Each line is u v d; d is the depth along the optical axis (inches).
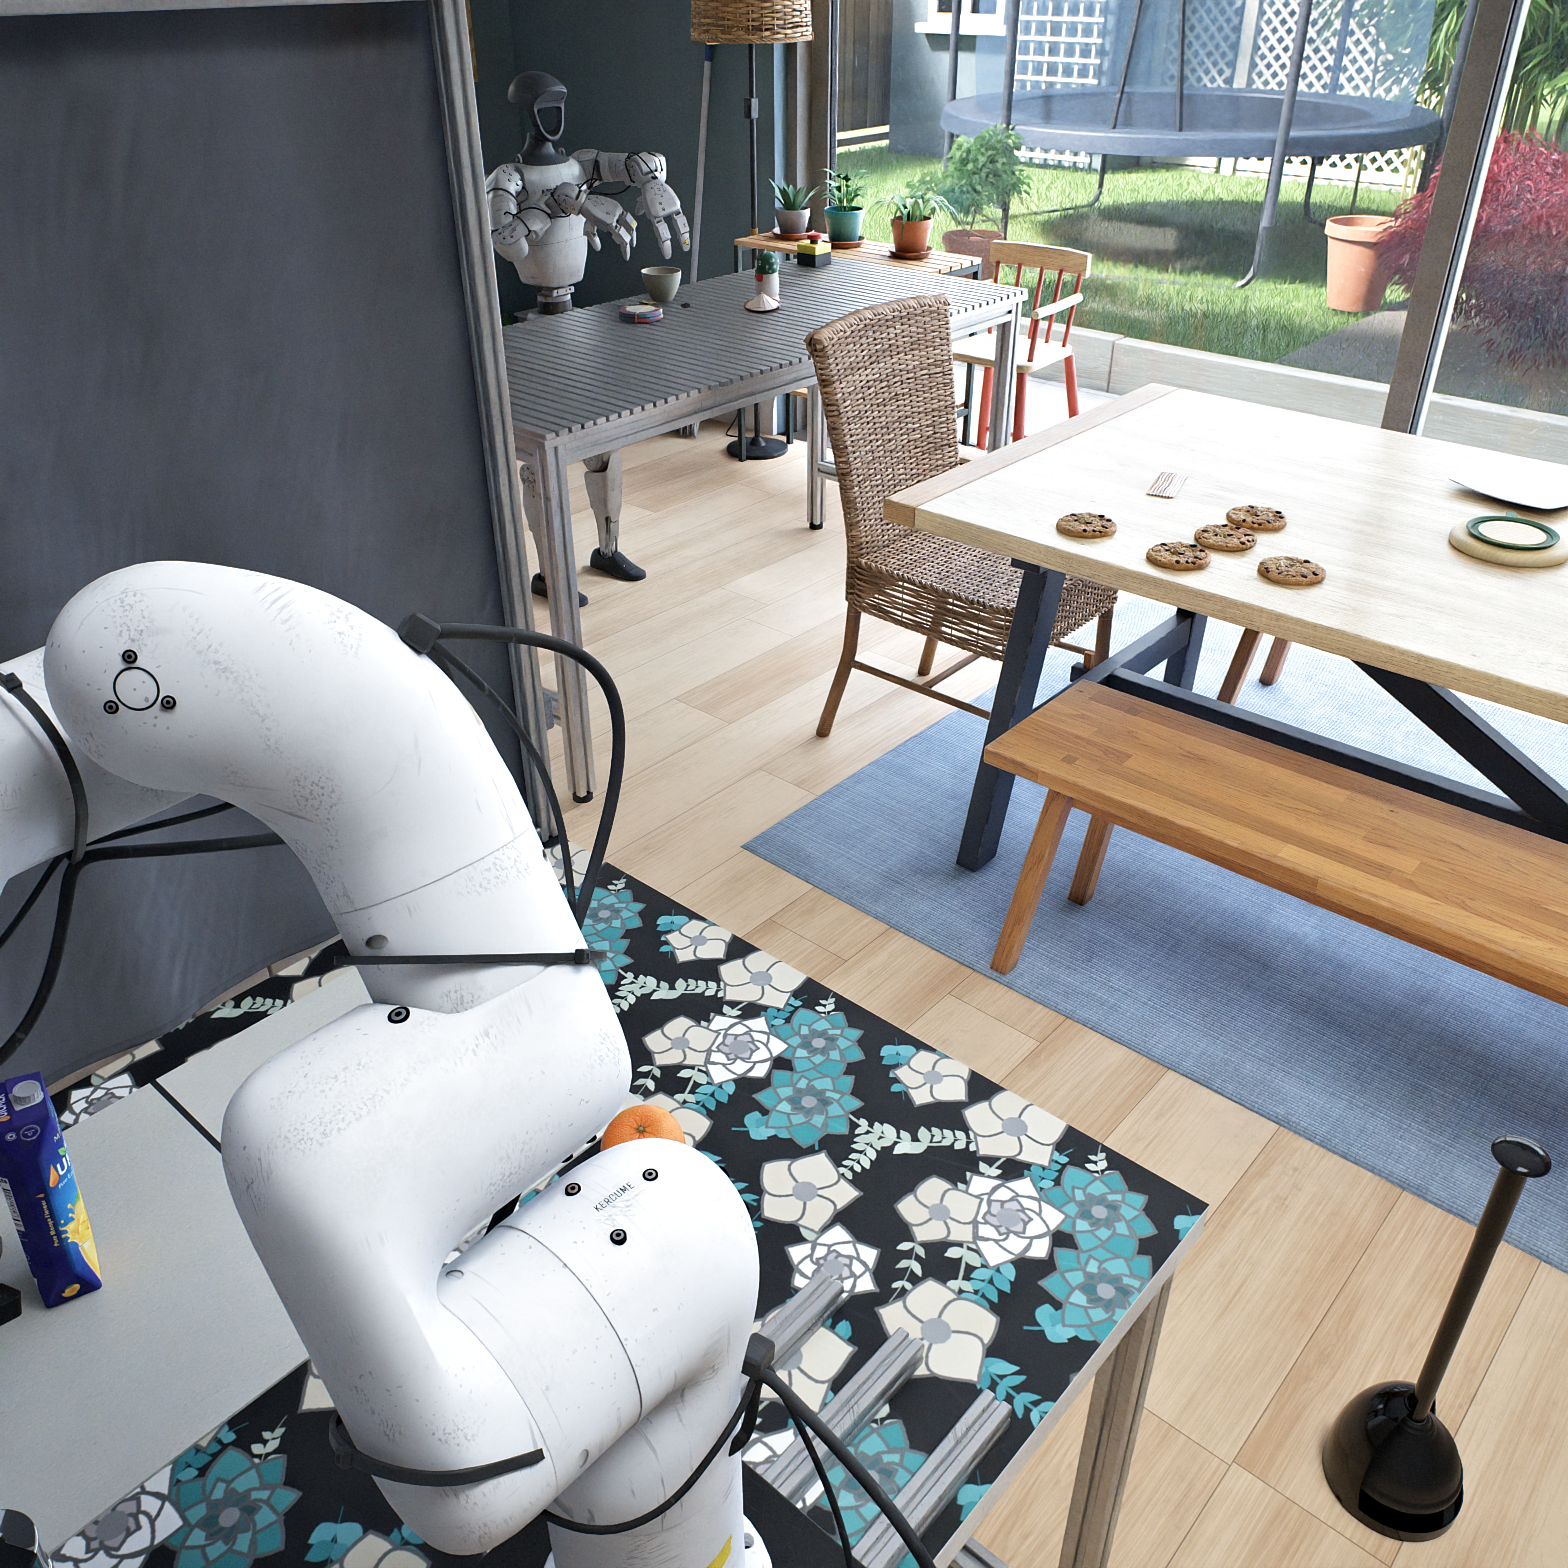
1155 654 115.82
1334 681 132.46
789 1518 29.37
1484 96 126.81
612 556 155.71
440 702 19.31
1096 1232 37.10
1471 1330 70.85
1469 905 72.65
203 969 44.79
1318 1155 81.10
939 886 104.08
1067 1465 64.69
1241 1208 77.74
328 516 42.27
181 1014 44.39
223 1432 32.24
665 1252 20.81
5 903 38.99
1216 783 83.30
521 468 143.71
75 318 34.83
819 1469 23.02
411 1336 17.94
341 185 38.97
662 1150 22.31
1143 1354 40.10
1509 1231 76.01
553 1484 19.35
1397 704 128.43
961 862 106.00
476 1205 19.15
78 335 35.03
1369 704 128.45
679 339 120.32
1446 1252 75.06
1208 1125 83.20
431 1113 18.51
